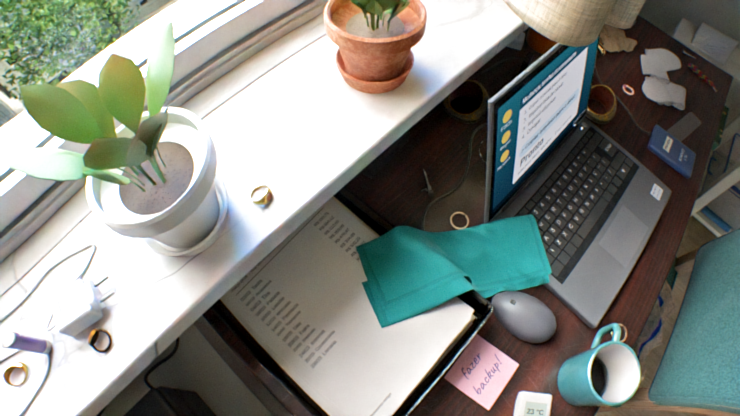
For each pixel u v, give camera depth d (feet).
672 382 1.891
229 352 2.397
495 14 1.813
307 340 1.632
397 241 1.763
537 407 1.505
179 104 1.492
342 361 1.593
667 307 2.641
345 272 1.779
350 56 1.384
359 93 1.529
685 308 2.242
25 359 1.001
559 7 1.162
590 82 2.047
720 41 3.681
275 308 1.694
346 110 1.486
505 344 1.708
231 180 1.337
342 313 1.691
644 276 1.851
